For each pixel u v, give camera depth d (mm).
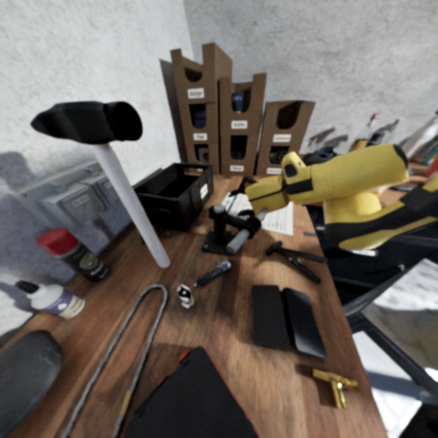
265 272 377
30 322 319
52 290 284
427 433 630
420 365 312
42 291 269
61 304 292
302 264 389
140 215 276
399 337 348
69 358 269
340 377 223
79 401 224
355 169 251
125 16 453
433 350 328
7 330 307
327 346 261
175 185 703
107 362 262
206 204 637
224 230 412
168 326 299
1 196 276
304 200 324
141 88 548
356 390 213
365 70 760
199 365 221
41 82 304
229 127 704
